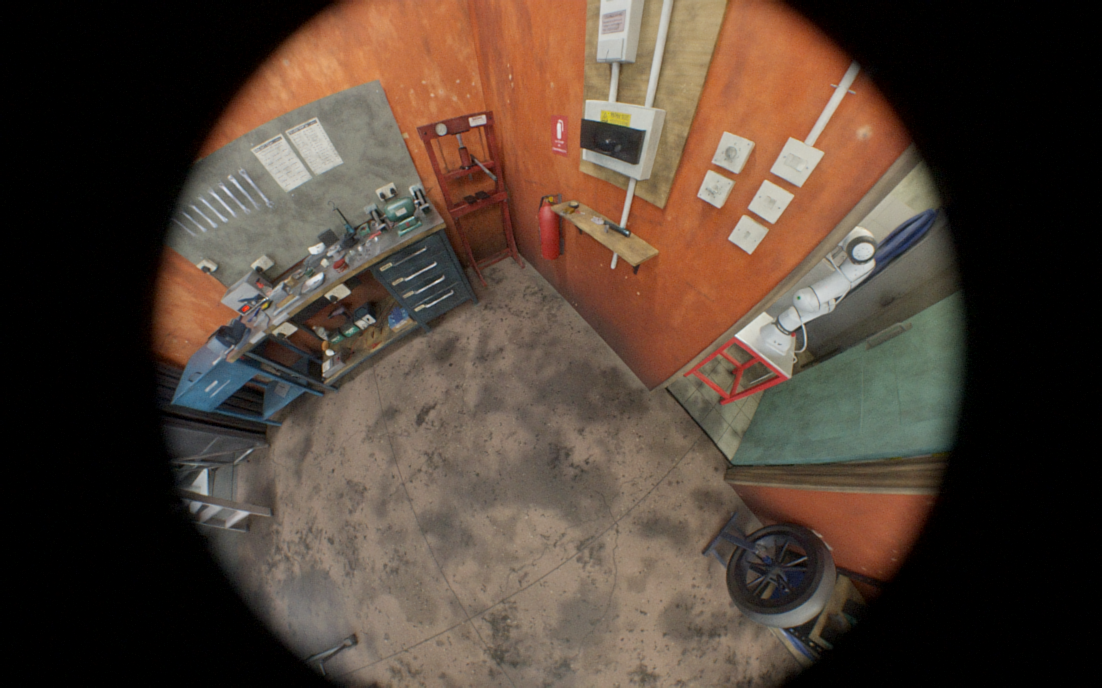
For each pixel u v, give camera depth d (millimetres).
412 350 1690
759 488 876
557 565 941
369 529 964
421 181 1313
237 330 678
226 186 487
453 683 527
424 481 1169
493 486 1180
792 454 759
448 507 1097
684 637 661
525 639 705
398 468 1198
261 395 1346
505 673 587
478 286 2066
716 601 748
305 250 1036
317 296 896
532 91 766
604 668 605
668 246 765
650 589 840
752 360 1306
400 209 993
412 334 1778
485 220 1934
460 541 994
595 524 1064
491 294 2002
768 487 812
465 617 754
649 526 1038
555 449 1306
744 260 538
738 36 208
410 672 527
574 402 1467
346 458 1193
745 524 969
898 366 445
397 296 1339
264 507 881
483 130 1277
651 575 883
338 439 1260
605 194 872
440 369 1598
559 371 1589
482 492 1158
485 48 747
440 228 1157
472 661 613
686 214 624
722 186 452
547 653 662
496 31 618
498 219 2013
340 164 864
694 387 1497
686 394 1471
